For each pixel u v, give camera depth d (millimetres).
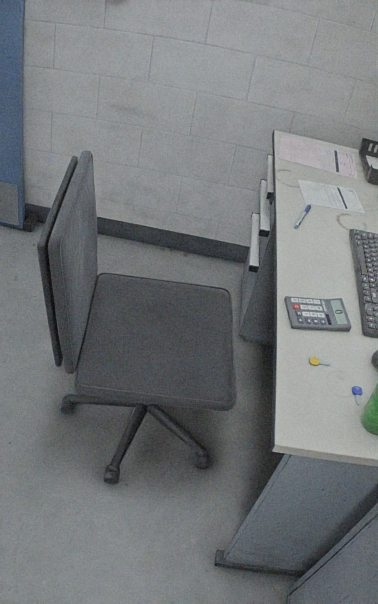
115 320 1535
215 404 1385
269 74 1971
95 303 1590
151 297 1623
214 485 1680
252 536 1310
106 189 2422
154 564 1449
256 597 1401
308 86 1976
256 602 1389
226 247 2534
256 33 1873
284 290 1315
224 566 1458
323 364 1144
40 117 2227
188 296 1651
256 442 1828
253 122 2113
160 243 2576
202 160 2260
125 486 1636
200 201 2394
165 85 2064
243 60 1951
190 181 2335
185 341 1524
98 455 1707
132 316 1557
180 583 1413
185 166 2290
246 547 1364
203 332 1551
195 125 2159
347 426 1026
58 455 1683
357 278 1376
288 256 1423
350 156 1965
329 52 1873
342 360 1162
